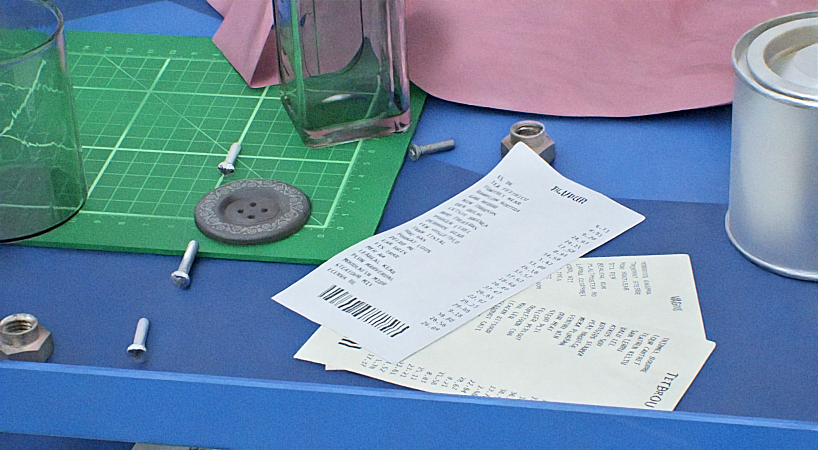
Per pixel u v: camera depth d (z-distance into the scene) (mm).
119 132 962
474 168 930
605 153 935
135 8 1068
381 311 841
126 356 828
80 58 1021
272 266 874
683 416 741
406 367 812
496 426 757
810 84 828
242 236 880
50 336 828
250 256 877
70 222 903
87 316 851
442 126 960
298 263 875
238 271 873
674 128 949
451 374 807
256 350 827
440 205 904
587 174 921
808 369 802
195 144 951
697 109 962
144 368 821
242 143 950
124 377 777
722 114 957
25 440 994
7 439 995
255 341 832
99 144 954
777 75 841
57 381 783
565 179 915
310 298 852
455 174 926
